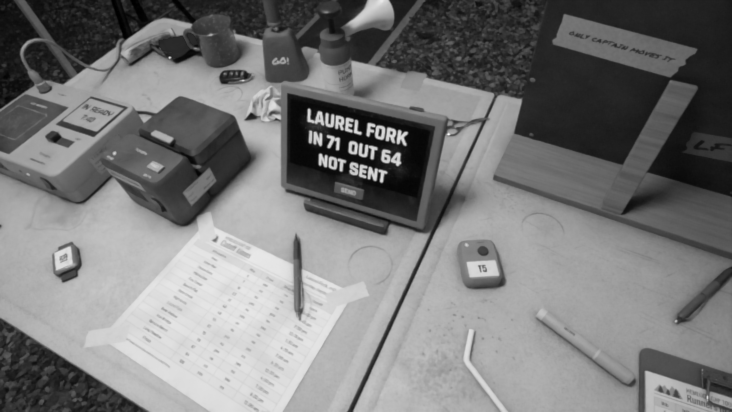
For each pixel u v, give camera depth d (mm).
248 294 596
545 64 577
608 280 575
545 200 664
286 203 695
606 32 494
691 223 605
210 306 588
